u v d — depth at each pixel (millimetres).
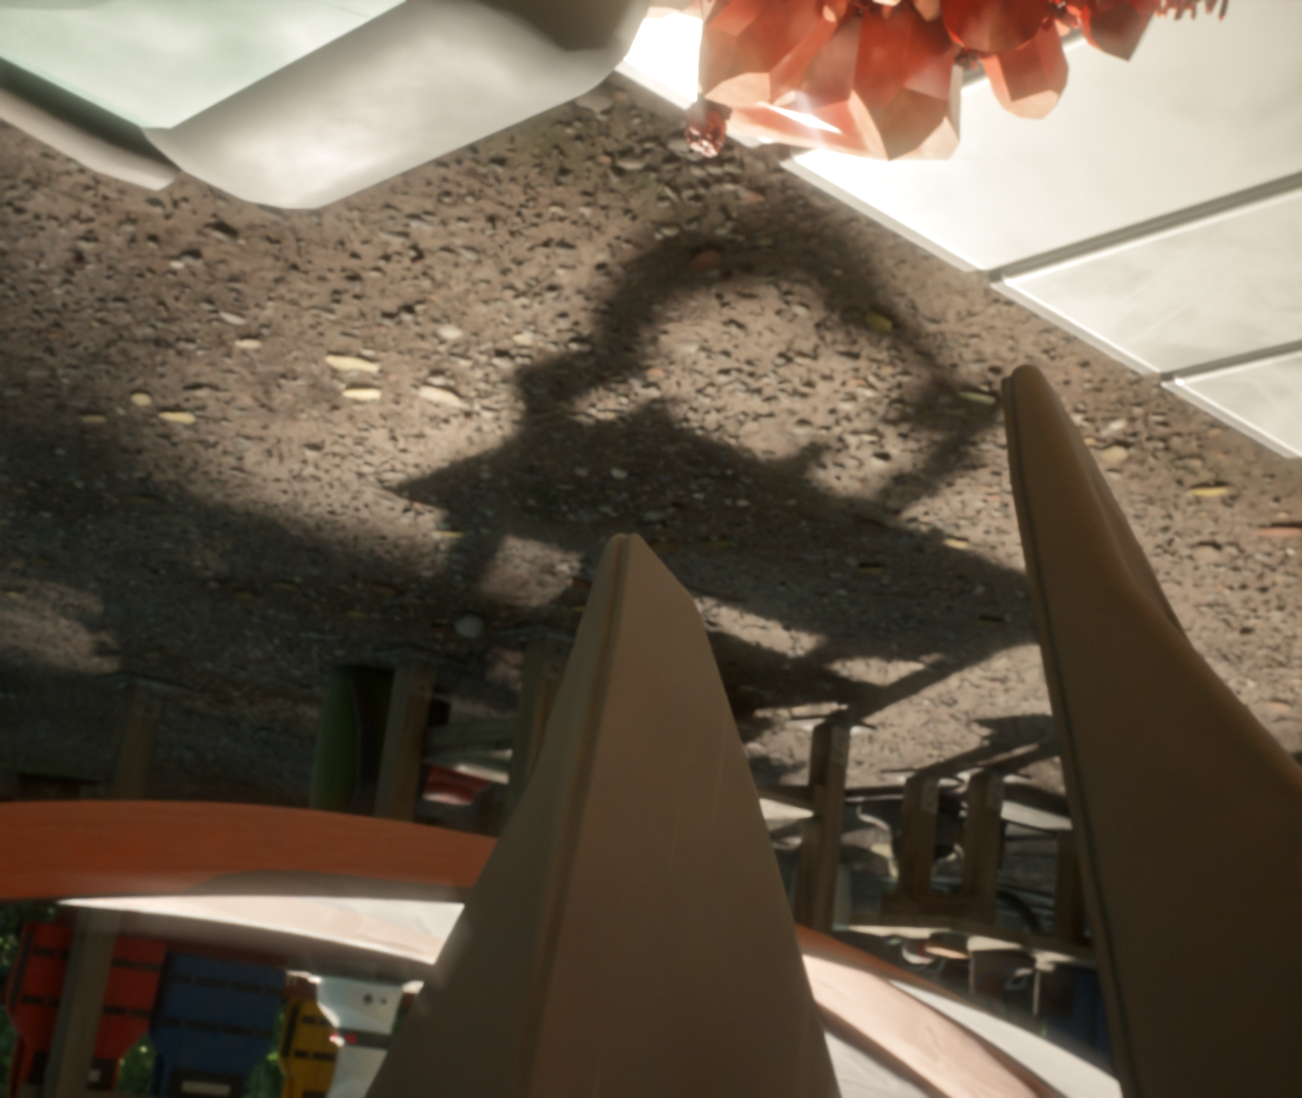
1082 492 134
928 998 1236
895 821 5418
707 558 3243
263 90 184
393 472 2985
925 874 5007
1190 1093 98
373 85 177
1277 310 412
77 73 186
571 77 174
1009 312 2112
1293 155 347
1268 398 460
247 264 2251
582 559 3367
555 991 133
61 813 825
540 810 145
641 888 147
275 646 4482
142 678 5078
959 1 244
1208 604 3155
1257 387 454
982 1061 1319
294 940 7052
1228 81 326
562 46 169
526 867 142
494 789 5910
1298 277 395
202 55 180
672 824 154
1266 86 326
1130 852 110
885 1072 1436
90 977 4931
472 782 5536
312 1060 5502
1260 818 106
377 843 890
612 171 1899
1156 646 120
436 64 172
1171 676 117
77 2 173
